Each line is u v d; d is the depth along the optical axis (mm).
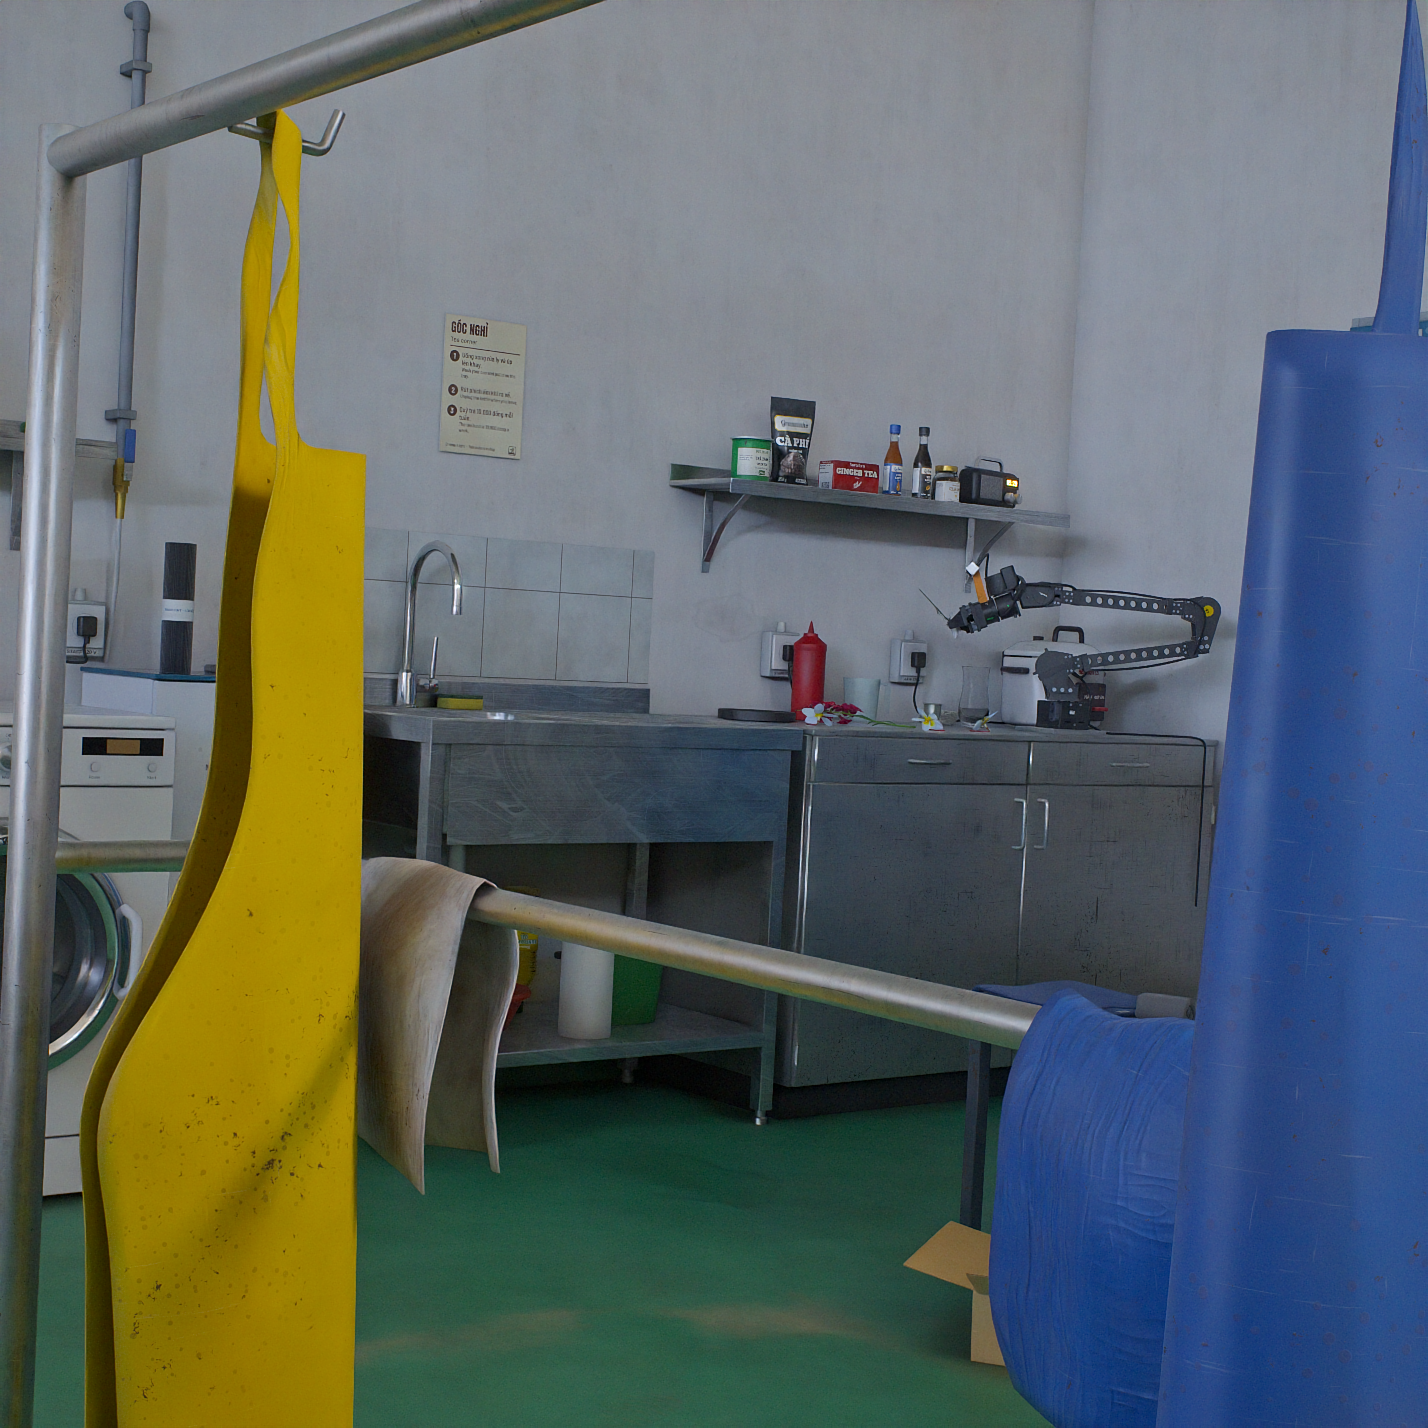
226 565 1372
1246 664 706
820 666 5527
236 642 1387
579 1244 3921
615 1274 3746
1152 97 6022
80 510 4564
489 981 1457
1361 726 697
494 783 4506
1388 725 699
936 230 5894
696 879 5290
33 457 1507
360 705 1398
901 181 5813
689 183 5415
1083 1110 964
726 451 5527
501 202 5108
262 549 1334
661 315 5388
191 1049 1316
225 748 1388
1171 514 5939
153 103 1375
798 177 5612
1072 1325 961
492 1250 3853
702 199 5441
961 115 5923
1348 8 5533
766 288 5572
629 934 1264
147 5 4533
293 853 1354
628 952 1267
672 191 5387
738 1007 5156
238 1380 1329
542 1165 4494
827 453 5718
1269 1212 694
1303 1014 695
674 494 5441
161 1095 1308
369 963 1438
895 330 5830
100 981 3990
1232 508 5781
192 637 4468
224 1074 1326
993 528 6077
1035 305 6123
